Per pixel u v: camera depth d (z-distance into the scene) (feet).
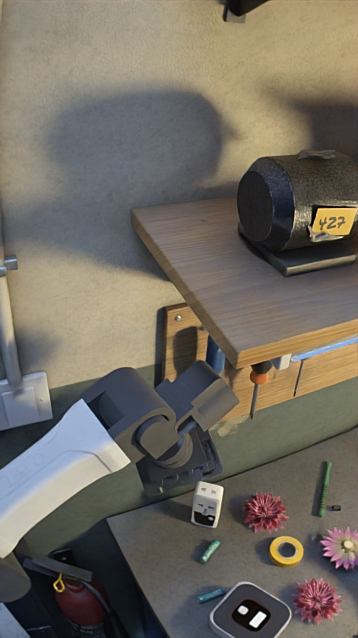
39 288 1.945
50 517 2.644
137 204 2.007
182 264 1.740
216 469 2.168
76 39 1.546
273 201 1.670
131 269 2.146
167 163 1.987
